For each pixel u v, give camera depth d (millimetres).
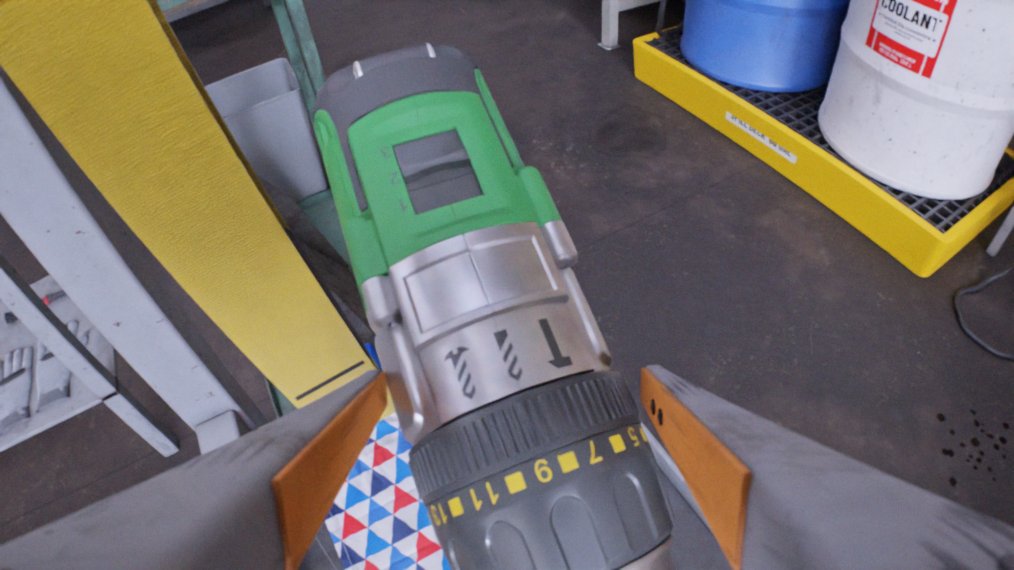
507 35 2495
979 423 1091
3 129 272
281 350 285
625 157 1813
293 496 78
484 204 134
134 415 1086
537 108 2049
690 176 1727
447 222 132
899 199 1382
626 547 108
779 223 1562
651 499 117
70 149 171
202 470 73
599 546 108
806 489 64
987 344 1206
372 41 2581
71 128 167
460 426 118
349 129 144
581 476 112
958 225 1300
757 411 1183
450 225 130
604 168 1782
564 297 129
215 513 61
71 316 1172
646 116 1967
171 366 443
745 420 93
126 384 1355
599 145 1867
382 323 129
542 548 107
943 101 1185
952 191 1350
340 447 101
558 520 109
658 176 1737
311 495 85
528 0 2768
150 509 60
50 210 316
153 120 182
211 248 227
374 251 133
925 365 1209
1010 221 1318
